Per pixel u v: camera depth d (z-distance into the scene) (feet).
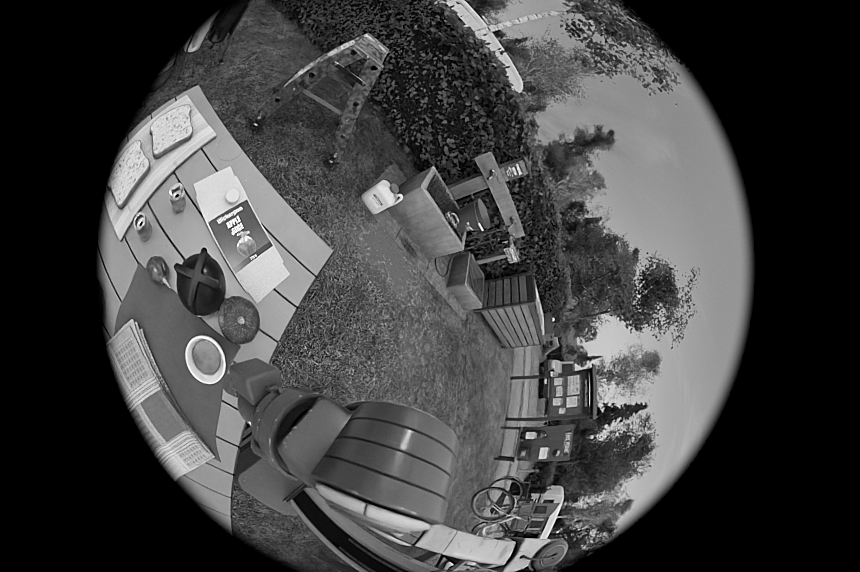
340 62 1.800
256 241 0.872
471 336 8.110
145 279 0.253
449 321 6.948
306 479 0.167
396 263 5.347
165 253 0.390
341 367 3.364
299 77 1.820
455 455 0.245
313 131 3.617
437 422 0.270
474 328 8.627
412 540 0.307
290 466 0.168
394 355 4.555
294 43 2.676
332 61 1.742
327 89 4.040
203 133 0.495
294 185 3.221
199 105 0.391
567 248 66.286
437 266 7.039
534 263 8.788
